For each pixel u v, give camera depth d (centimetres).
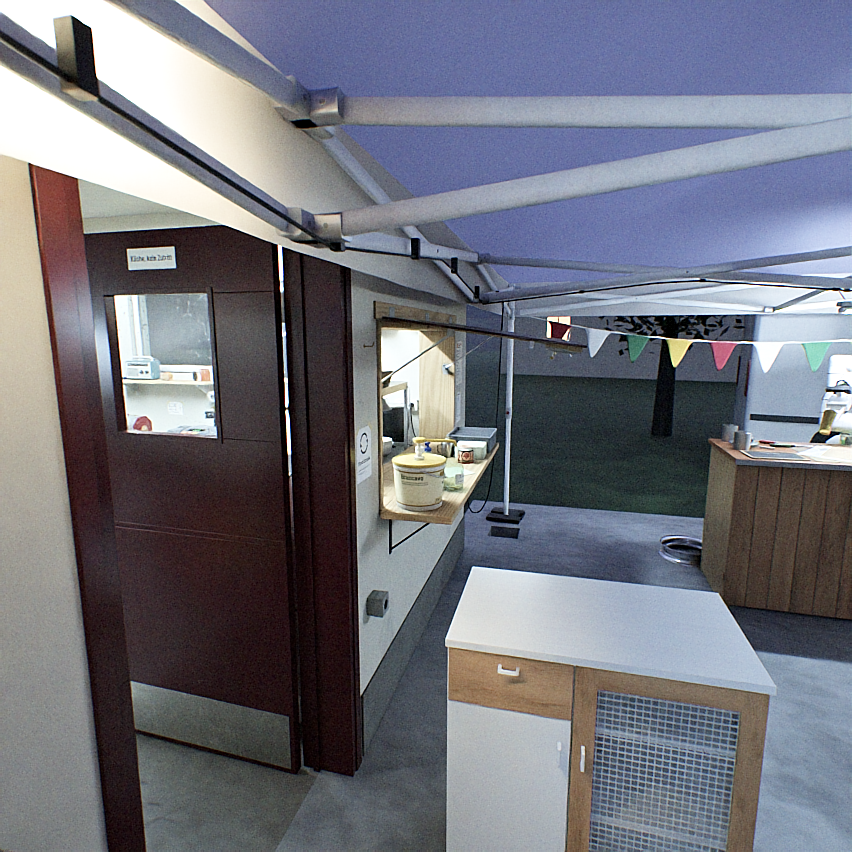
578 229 301.0
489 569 177.5
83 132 56.5
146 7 57.2
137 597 212.2
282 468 183.0
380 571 225.1
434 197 89.4
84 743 85.6
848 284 236.5
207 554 198.5
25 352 73.4
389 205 91.5
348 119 92.9
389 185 151.0
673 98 80.0
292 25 81.8
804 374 630.5
